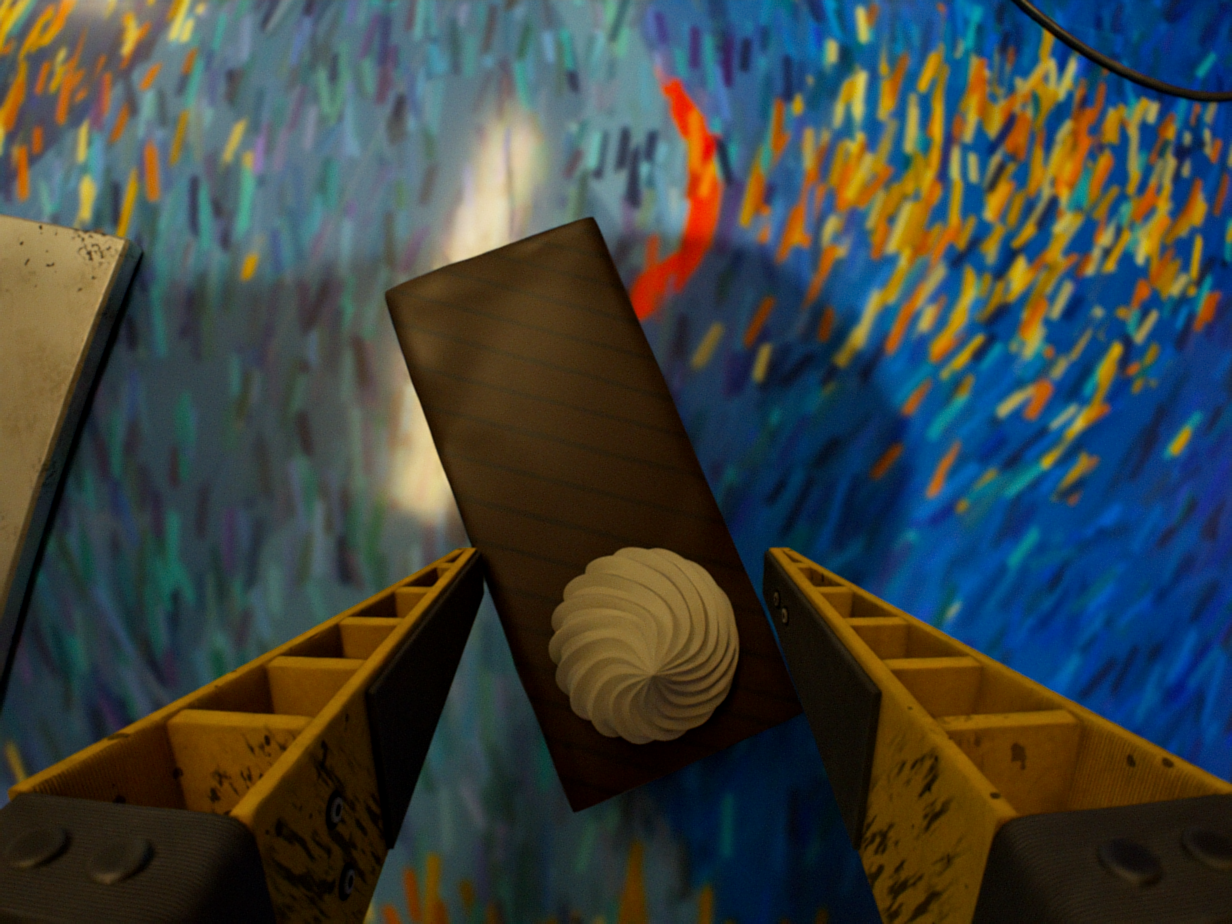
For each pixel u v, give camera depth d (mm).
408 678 88
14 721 165
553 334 150
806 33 219
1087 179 214
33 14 207
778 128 211
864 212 206
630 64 212
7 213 193
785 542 185
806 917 166
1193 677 183
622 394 148
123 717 167
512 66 210
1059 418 197
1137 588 188
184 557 176
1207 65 229
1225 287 209
